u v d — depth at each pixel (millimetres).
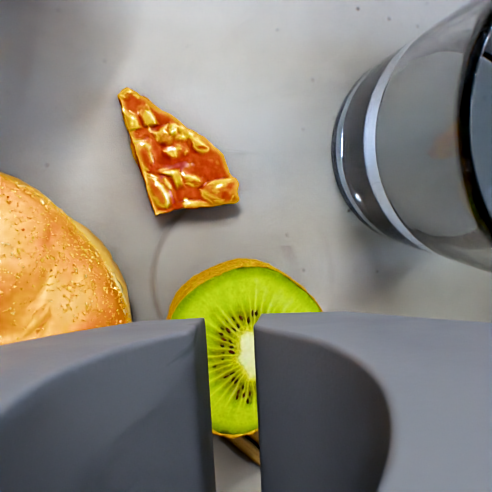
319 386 52
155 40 184
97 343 57
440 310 214
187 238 192
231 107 191
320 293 203
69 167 182
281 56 192
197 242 193
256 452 200
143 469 57
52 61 178
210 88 189
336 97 197
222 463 203
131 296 190
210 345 162
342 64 197
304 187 198
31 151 180
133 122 176
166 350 61
